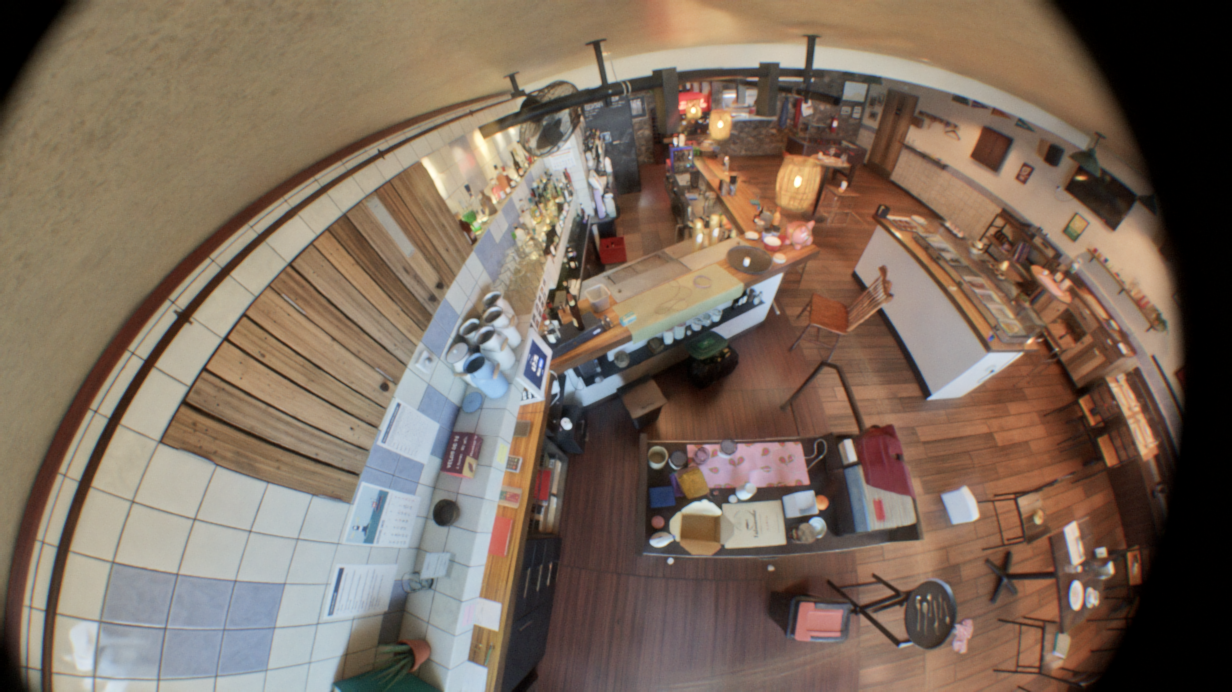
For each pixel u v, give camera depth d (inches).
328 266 27.68
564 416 87.37
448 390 51.85
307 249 24.67
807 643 42.82
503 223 73.65
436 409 48.32
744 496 42.36
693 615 58.54
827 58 40.57
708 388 96.38
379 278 35.70
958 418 51.63
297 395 24.40
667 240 154.79
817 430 74.25
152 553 8.20
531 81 65.77
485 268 65.16
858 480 31.09
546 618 62.91
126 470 7.91
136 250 5.16
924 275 57.15
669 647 55.19
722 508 43.92
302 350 25.13
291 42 3.57
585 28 17.30
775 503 40.85
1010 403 40.27
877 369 75.17
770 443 47.18
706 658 50.38
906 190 119.61
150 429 10.32
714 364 81.76
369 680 22.31
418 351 44.43
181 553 10.55
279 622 16.82
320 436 26.85
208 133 4.35
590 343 74.10
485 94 54.39
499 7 8.22
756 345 99.33
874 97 108.39
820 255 114.19
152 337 10.67
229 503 16.05
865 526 27.44
